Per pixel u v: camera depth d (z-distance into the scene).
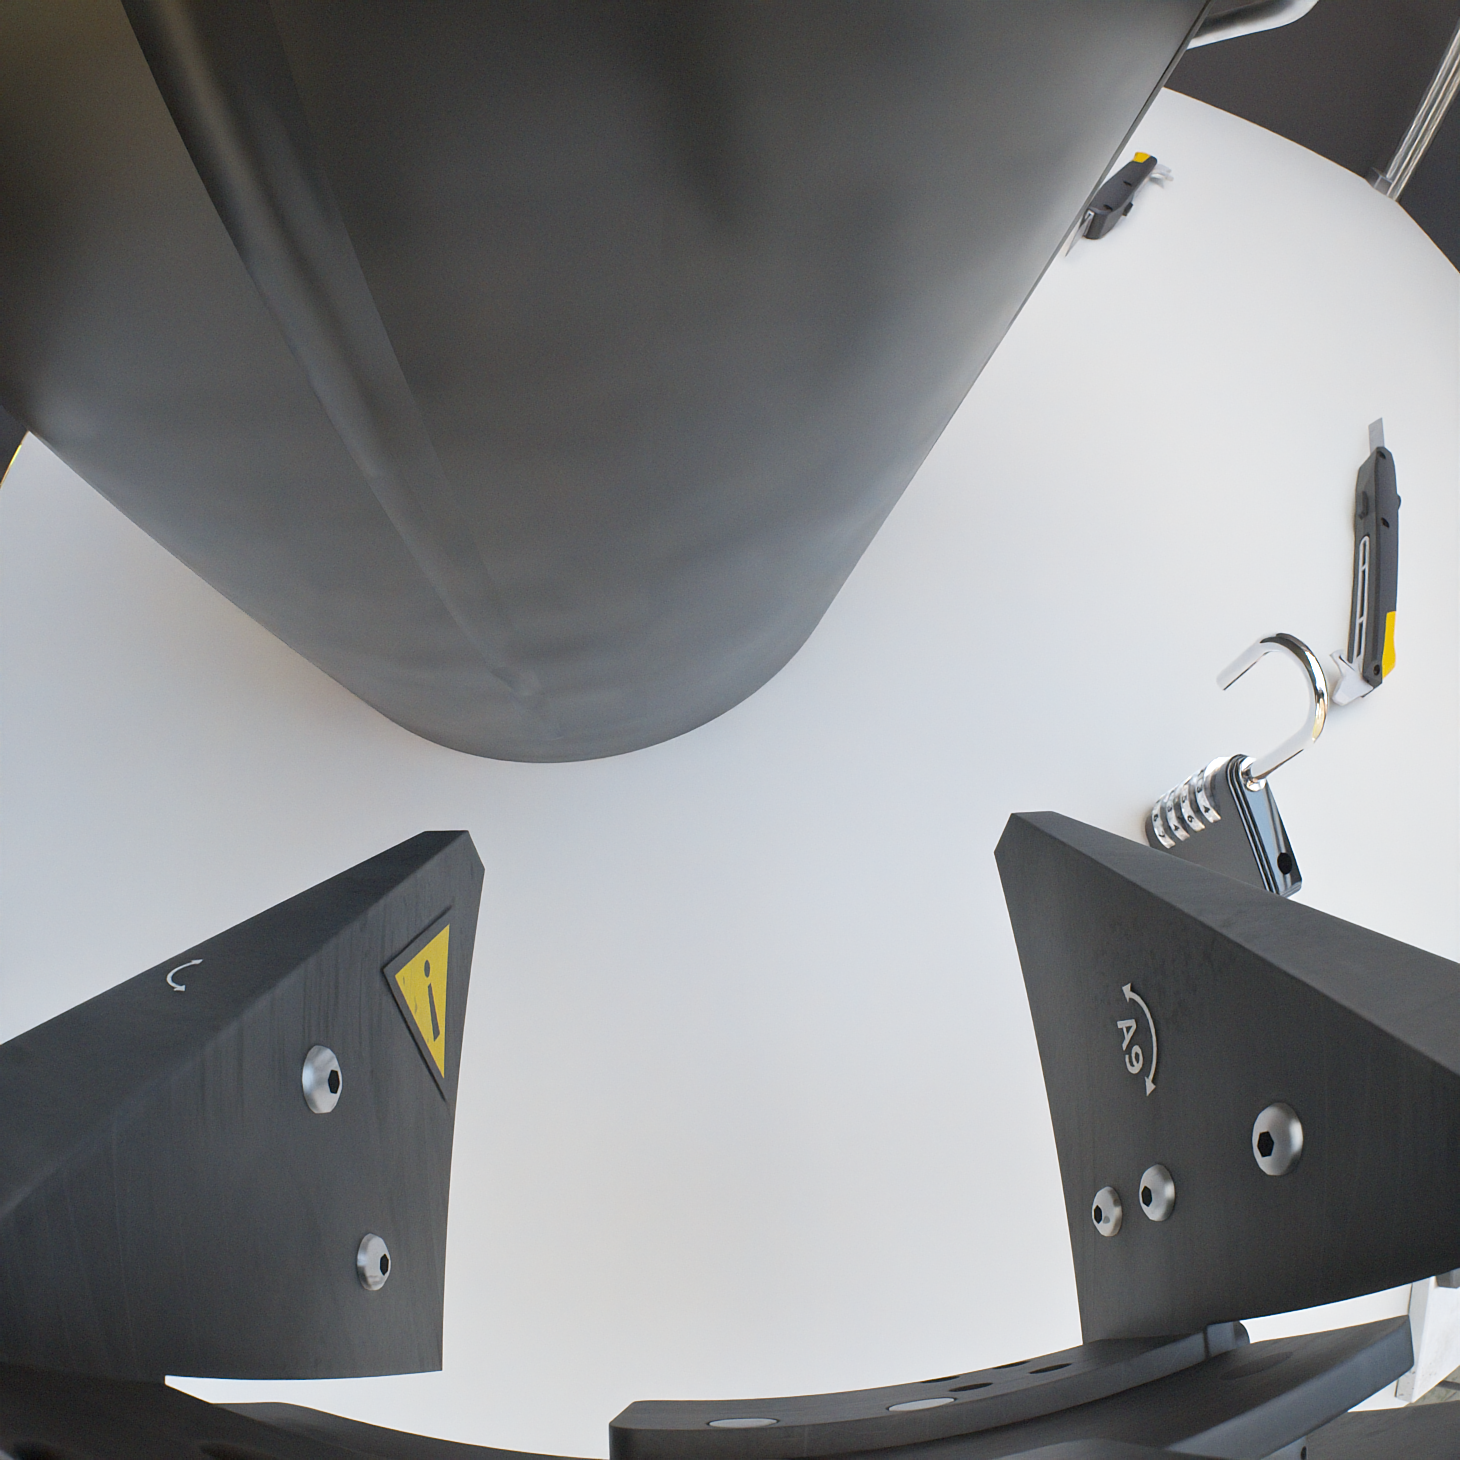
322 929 0.065
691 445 0.101
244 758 0.240
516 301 0.067
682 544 0.127
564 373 0.079
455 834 0.104
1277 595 0.291
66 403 0.068
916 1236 0.190
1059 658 0.270
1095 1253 0.068
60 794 0.228
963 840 0.241
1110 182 0.400
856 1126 0.205
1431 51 0.400
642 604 0.144
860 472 0.136
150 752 0.238
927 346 0.105
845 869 0.236
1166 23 0.057
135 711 0.244
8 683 0.245
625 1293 0.180
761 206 0.064
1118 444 0.319
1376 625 0.262
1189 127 0.551
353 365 0.067
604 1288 0.181
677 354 0.082
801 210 0.066
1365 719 0.268
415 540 0.103
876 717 0.257
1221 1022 0.054
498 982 0.217
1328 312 0.414
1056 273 0.375
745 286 0.075
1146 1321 0.054
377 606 0.127
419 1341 0.061
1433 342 0.438
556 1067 0.208
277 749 0.242
